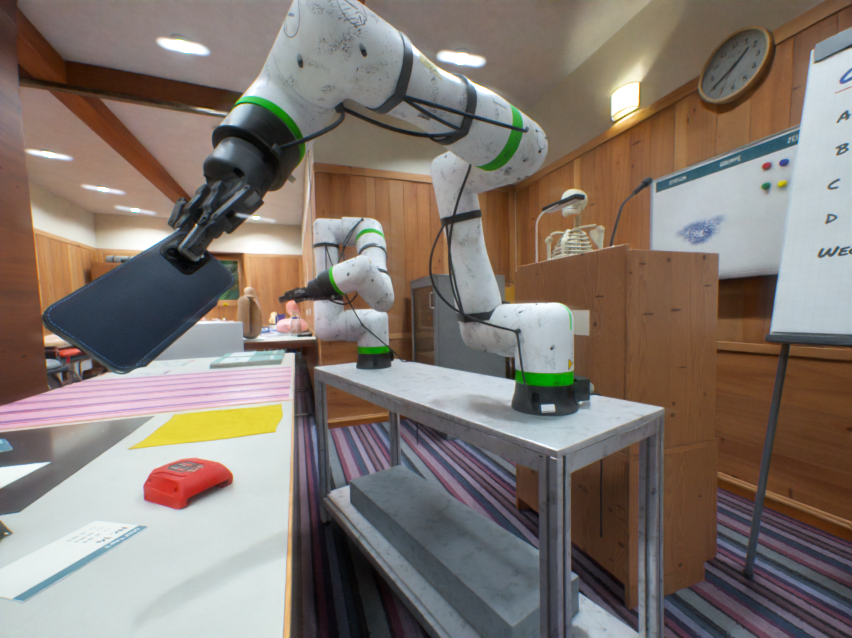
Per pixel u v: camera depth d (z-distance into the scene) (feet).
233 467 1.848
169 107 9.397
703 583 4.226
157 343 1.230
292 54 1.517
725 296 6.191
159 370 5.297
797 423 5.402
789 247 4.212
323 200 9.817
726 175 6.012
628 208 7.883
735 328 6.074
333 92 1.638
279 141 1.602
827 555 4.683
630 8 7.417
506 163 2.342
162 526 1.349
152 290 1.259
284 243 24.322
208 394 3.575
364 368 5.075
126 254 21.429
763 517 5.506
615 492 3.959
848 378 4.901
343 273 3.934
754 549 4.274
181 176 15.602
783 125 5.419
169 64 8.754
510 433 2.321
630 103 7.536
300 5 1.401
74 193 17.606
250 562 1.137
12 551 1.241
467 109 1.949
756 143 5.629
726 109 6.089
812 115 4.177
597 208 8.683
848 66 3.934
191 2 7.072
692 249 6.552
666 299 3.842
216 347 7.500
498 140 2.160
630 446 3.767
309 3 1.382
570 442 2.137
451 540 3.767
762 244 5.596
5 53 5.811
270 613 0.944
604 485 4.099
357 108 10.004
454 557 3.506
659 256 3.777
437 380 4.155
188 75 9.142
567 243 7.513
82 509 1.493
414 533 3.901
